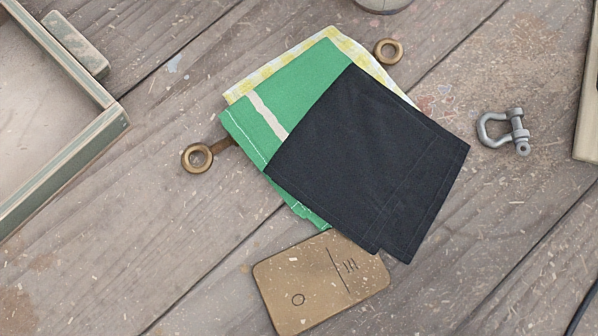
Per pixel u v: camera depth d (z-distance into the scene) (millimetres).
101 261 760
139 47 846
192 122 815
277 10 867
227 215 779
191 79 834
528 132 802
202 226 774
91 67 793
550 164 805
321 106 789
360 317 744
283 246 768
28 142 794
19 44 835
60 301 745
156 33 853
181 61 841
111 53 842
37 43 814
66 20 815
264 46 850
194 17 861
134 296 748
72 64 783
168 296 748
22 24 799
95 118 805
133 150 803
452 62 847
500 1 878
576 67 847
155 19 859
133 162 798
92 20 857
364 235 763
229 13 864
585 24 867
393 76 840
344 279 751
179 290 751
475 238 775
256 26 859
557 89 837
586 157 797
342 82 791
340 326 740
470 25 865
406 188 787
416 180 792
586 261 768
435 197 787
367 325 741
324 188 776
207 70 838
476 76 841
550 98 833
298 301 742
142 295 748
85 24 855
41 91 815
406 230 774
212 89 830
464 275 761
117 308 743
